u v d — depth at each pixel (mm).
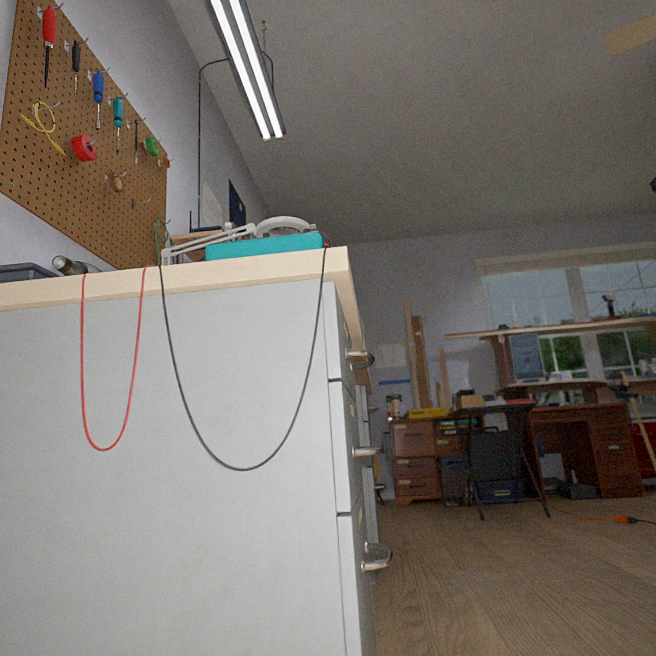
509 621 1215
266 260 629
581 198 4032
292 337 619
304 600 540
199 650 540
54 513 597
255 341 624
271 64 2299
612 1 2188
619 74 2644
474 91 2697
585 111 2932
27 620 569
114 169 1415
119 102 1400
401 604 1398
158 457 600
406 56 2420
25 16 1081
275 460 583
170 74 1989
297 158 3206
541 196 3951
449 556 1929
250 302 638
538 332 3980
